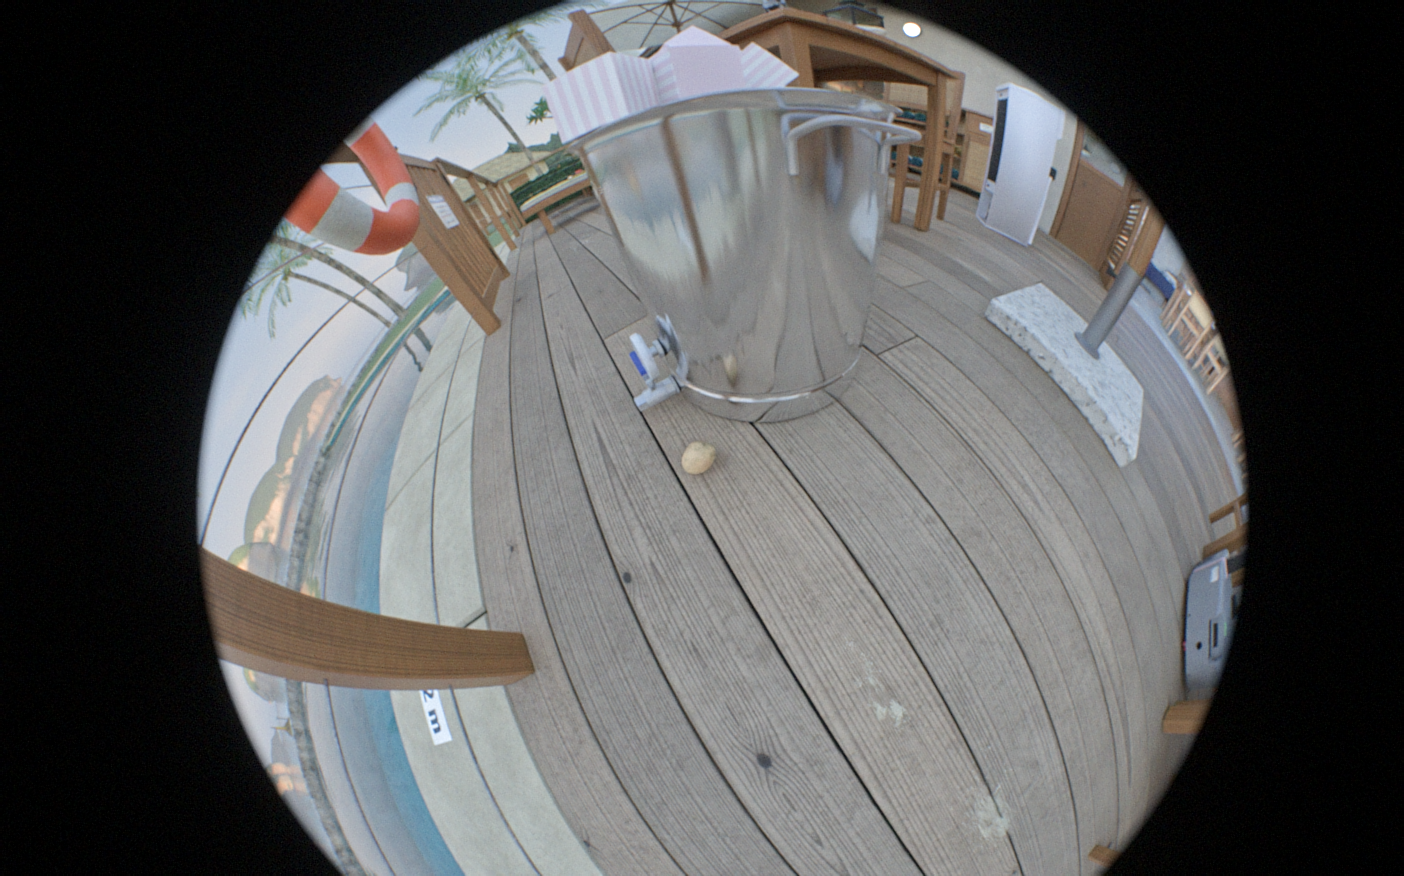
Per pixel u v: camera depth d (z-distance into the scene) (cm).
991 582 30.0
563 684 35.1
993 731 22.3
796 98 7.1
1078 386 31.9
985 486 34.8
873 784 24.0
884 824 21.0
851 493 38.5
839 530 37.0
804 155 11.8
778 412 41.7
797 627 33.6
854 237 19.5
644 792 27.9
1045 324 37.2
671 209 17.1
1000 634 27.2
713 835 24.3
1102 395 28.0
